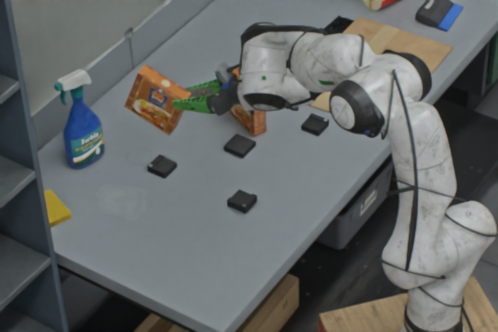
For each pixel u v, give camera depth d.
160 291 3.062
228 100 3.052
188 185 3.329
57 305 3.150
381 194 4.213
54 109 3.450
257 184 3.325
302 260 4.079
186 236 3.194
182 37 3.797
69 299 3.846
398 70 2.573
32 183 2.903
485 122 4.544
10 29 2.626
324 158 3.391
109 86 3.631
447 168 2.559
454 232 2.622
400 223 2.610
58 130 3.498
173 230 3.211
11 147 2.867
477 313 2.974
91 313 3.982
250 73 2.889
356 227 4.133
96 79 3.565
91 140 3.350
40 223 2.980
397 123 2.530
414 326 2.766
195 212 3.256
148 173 3.367
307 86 2.706
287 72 2.960
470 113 4.582
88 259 3.146
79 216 3.256
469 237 2.632
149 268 3.118
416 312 2.742
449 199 2.578
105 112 3.554
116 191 3.320
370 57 2.616
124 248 3.170
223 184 3.328
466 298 3.009
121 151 3.433
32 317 3.253
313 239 3.219
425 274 2.595
